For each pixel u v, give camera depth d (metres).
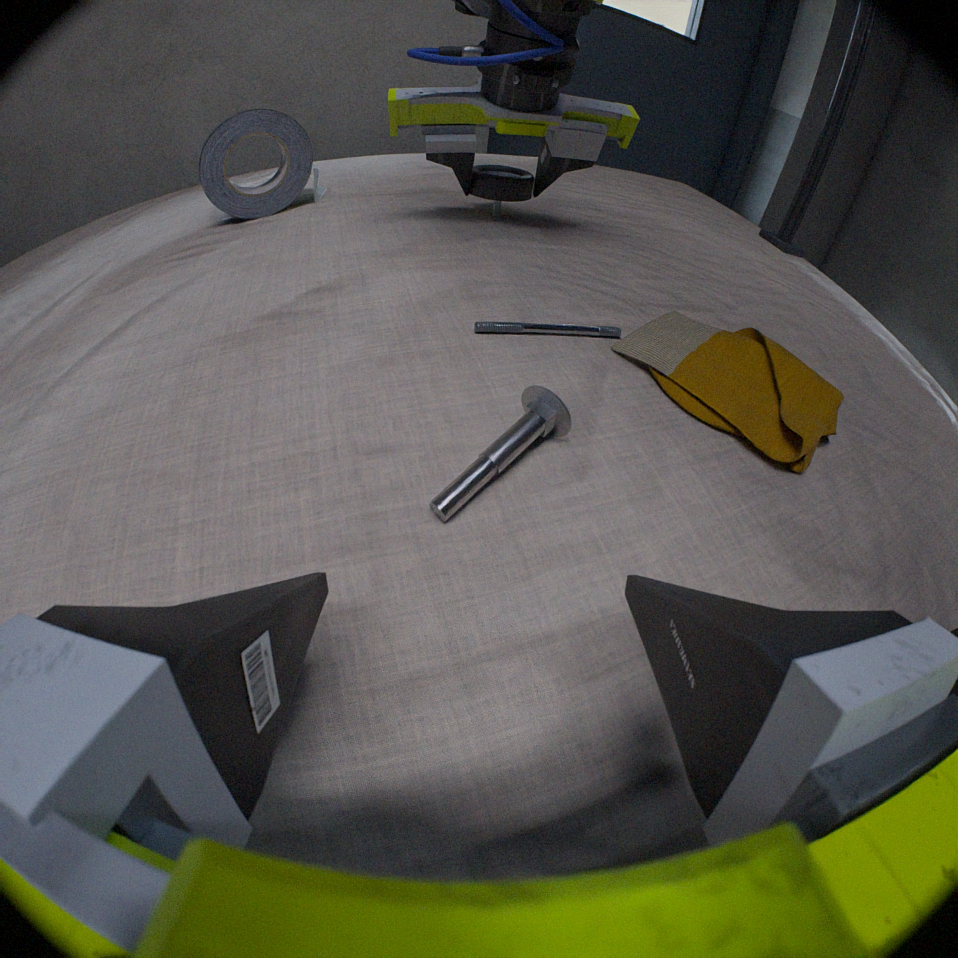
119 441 0.149
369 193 0.361
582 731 0.105
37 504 0.123
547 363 0.201
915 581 0.142
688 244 0.367
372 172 0.423
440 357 0.196
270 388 0.174
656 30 0.584
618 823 0.088
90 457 0.142
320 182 0.392
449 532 0.140
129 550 0.120
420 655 0.115
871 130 0.650
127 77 0.305
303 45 0.404
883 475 0.188
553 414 0.155
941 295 0.729
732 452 0.179
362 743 0.098
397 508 0.144
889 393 0.258
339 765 0.093
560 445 0.169
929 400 0.279
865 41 0.164
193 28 0.294
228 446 0.153
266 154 0.550
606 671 0.116
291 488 0.144
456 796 0.092
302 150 0.285
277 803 0.084
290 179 0.302
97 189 0.436
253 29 0.345
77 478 0.134
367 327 0.207
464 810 0.090
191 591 0.116
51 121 0.276
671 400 0.196
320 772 0.091
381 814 0.087
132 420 0.157
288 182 0.303
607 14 0.548
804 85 0.576
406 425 0.167
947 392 0.808
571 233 0.326
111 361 0.182
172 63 0.329
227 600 0.068
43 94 0.223
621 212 0.400
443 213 0.328
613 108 0.219
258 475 0.146
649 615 0.087
